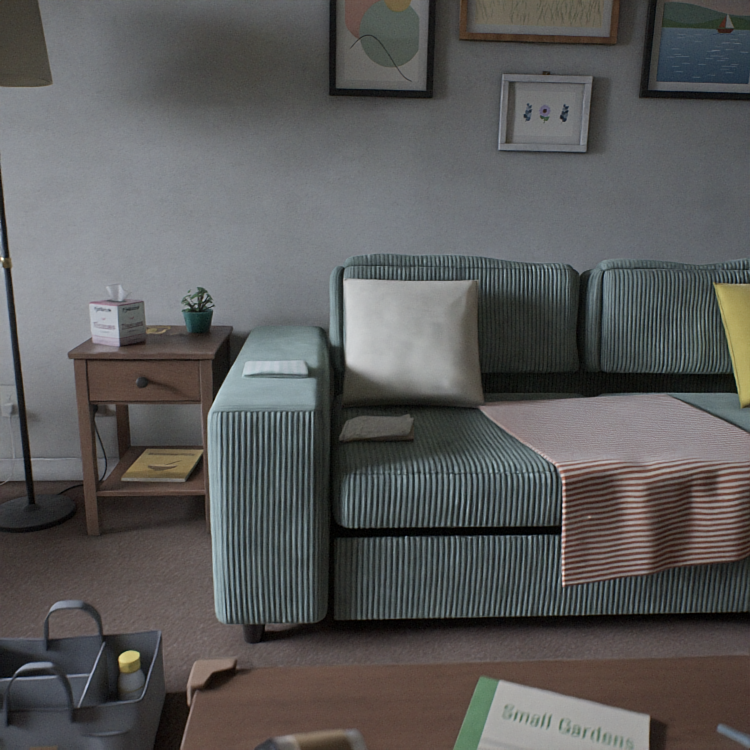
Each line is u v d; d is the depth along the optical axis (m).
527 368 2.277
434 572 1.713
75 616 1.845
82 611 1.867
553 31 2.411
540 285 2.266
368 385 2.038
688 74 2.470
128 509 2.458
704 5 2.420
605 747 0.812
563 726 0.843
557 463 1.642
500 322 2.245
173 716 1.503
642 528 1.660
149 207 2.479
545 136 2.491
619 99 2.488
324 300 2.593
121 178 2.450
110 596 1.937
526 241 2.587
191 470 2.394
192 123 2.422
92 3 2.316
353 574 1.703
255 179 2.478
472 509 1.653
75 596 1.934
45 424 2.640
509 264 2.272
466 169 2.513
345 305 2.168
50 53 2.344
